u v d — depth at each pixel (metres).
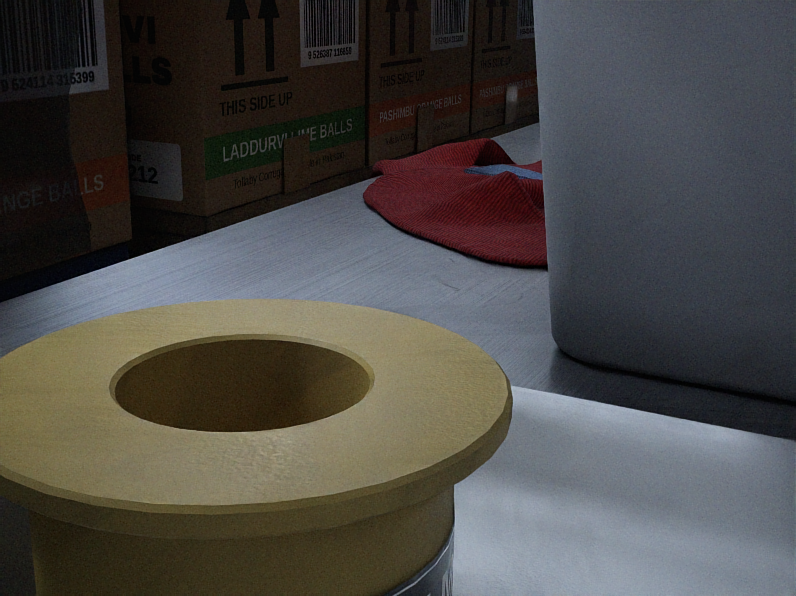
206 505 0.161
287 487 0.167
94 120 0.795
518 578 0.283
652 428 0.302
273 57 0.996
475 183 0.695
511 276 0.572
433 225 0.666
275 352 0.237
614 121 0.397
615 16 0.383
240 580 0.176
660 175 0.396
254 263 0.588
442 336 0.238
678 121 0.386
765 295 0.393
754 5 0.360
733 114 0.376
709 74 0.375
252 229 0.665
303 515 0.163
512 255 0.600
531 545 0.299
